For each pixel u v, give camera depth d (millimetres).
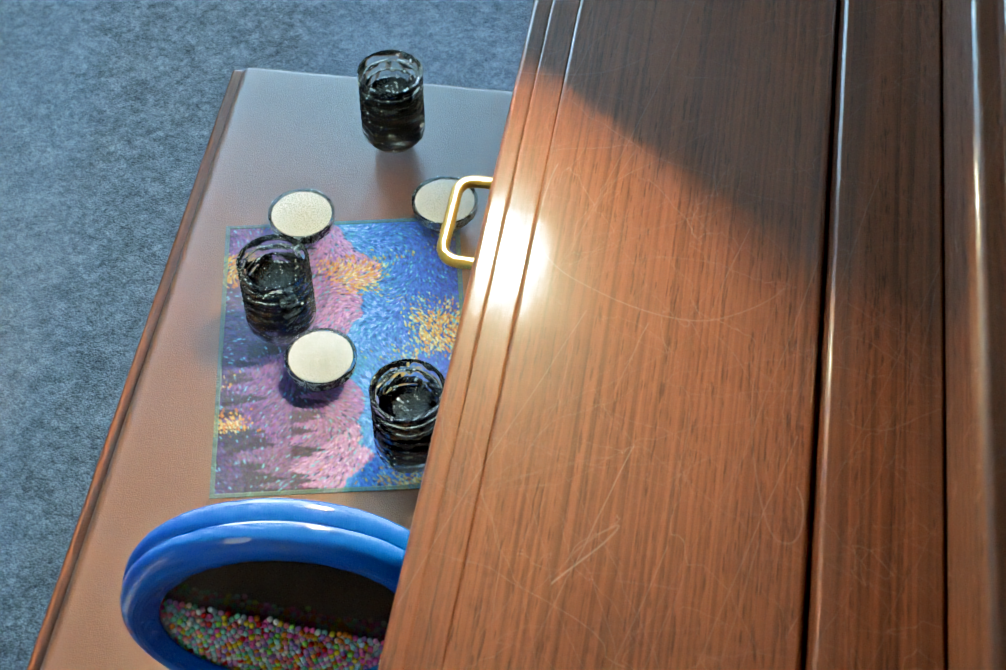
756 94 1048
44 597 1636
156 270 1910
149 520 1111
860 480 841
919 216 958
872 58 1045
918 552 814
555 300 939
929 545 817
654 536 839
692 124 1031
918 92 1025
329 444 1150
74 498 1710
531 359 912
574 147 1018
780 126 1030
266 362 1196
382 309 1228
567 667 792
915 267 933
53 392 1798
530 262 957
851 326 906
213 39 2167
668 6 1103
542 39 1082
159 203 1978
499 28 2182
